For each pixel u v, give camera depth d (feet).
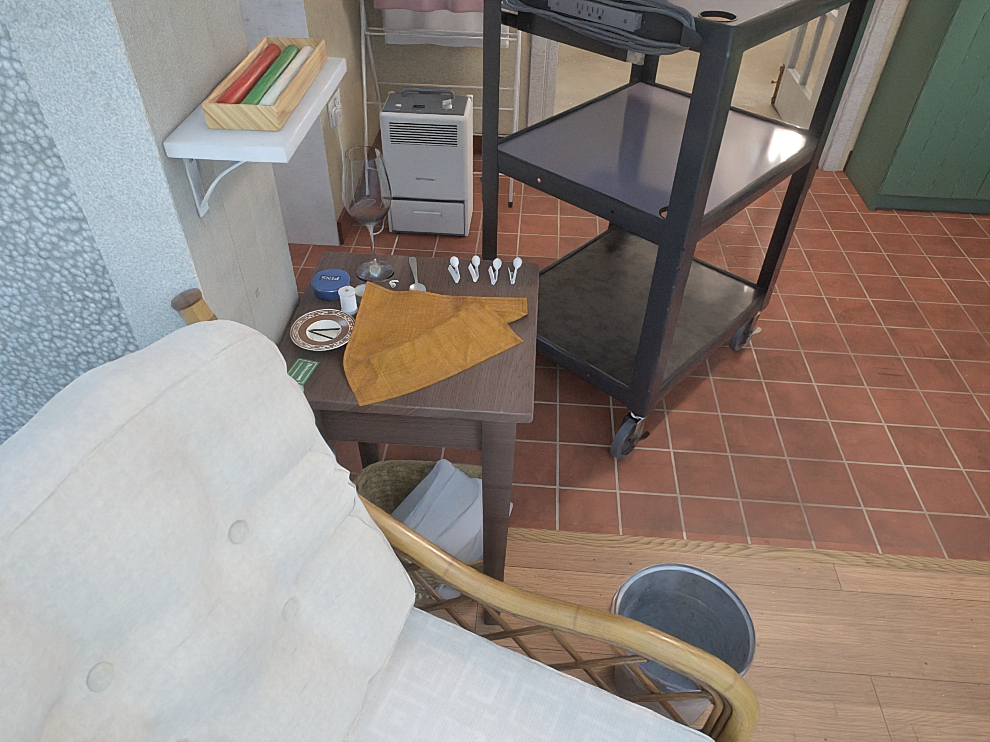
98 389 2.093
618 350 6.176
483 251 6.175
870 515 5.692
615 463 6.054
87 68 2.270
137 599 2.074
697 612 4.573
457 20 8.805
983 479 5.992
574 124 5.944
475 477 5.331
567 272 7.068
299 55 2.915
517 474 5.945
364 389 3.448
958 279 8.233
